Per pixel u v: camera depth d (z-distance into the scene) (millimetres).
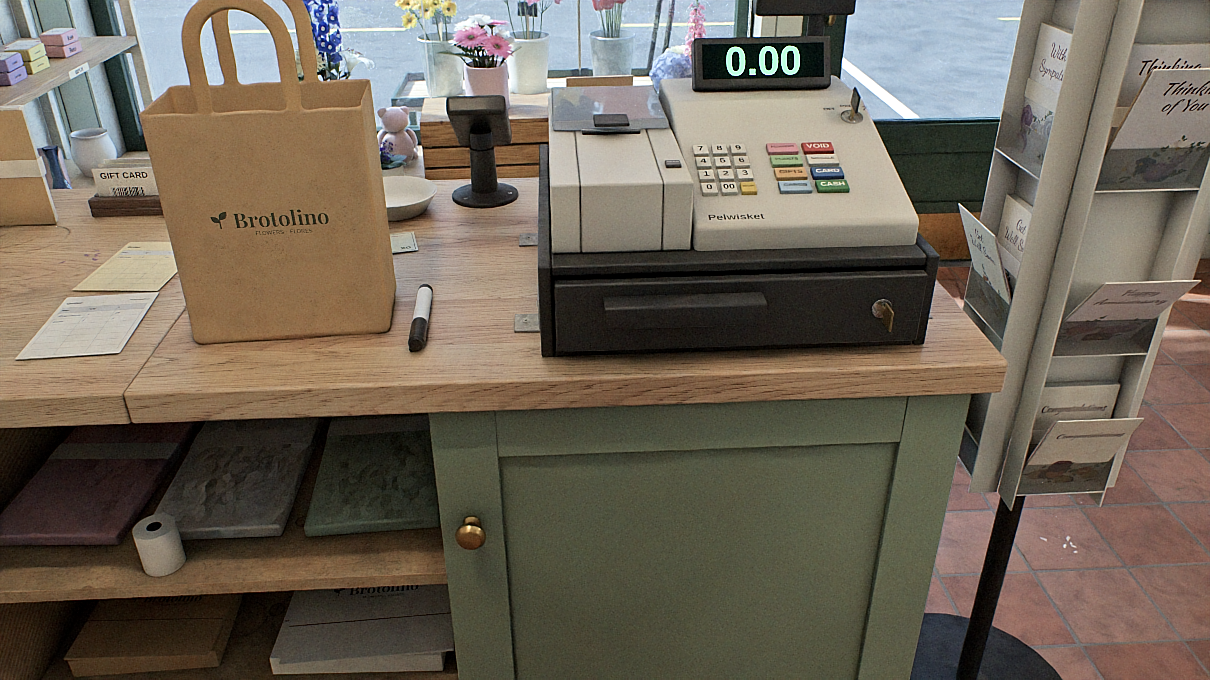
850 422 1024
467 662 1167
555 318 949
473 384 947
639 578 1126
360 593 1416
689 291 941
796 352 993
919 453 1049
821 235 966
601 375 954
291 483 1259
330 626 1358
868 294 954
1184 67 1090
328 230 971
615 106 1179
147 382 947
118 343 1014
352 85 1017
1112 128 1121
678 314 923
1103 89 1102
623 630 1166
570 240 953
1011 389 1318
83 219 1340
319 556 1160
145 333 1038
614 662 1193
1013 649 1799
